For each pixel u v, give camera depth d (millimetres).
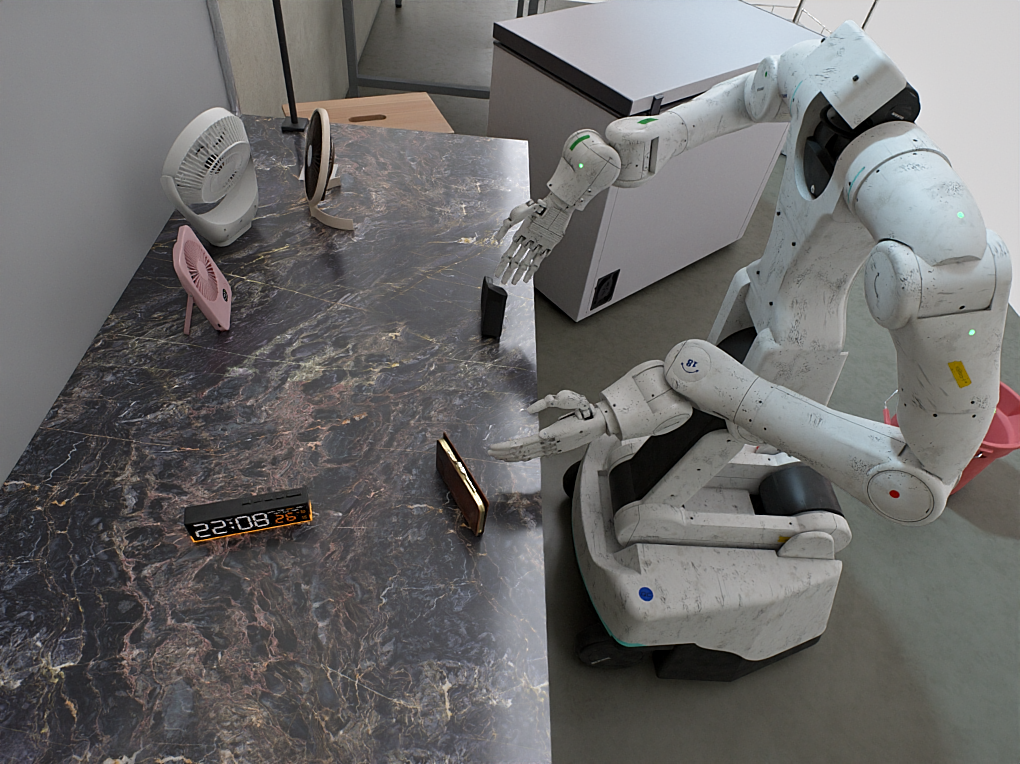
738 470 1470
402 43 3955
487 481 1023
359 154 1652
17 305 945
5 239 911
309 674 807
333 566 904
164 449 1007
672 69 1885
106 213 1159
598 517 1462
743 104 1179
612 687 1525
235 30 1829
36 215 973
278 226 1417
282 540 923
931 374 681
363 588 887
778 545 1392
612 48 1948
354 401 1107
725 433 1153
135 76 1224
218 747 745
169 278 1272
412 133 1750
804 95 844
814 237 828
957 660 1648
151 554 892
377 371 1158
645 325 2407
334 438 1051
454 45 4009
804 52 885
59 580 856
